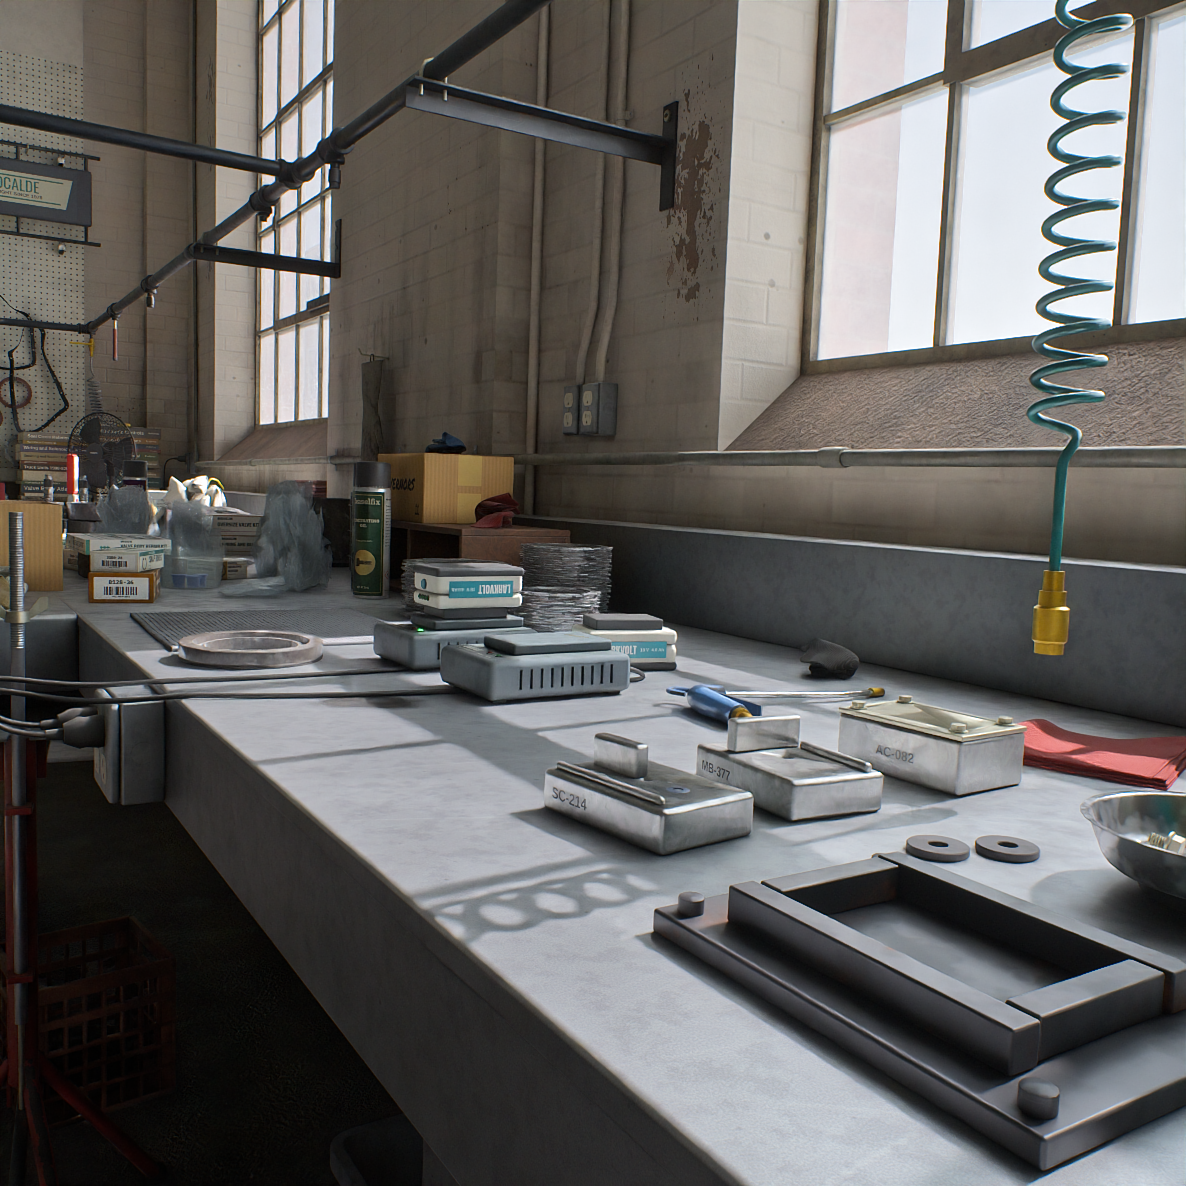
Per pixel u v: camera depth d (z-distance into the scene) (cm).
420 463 210.5
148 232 530.1
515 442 244.6
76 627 166.8
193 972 250.5
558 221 235.3
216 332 496.5
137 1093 198.6
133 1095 197.9
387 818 70.5
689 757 89.8
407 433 282.2
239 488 464.4
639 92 208.7
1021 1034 39.1
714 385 190.9
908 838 68.6
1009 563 126.1
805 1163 35.6
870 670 139.4
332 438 331.9
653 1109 38.6
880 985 44.1
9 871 144.5
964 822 74.3
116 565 183.0
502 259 238.6
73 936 210.9
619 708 109.1
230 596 198.7
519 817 71.8
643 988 47.7
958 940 51.2
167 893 297.2
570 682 112.6
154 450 516.2
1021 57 158.4
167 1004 199.4
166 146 220.8
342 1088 204.9
